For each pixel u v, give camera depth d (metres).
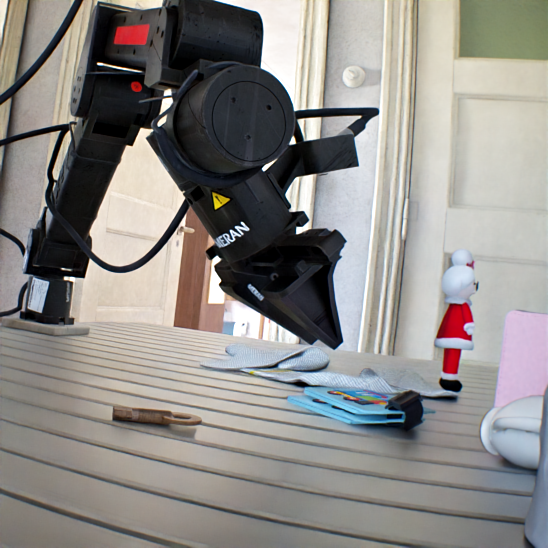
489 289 1.861
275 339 2.084
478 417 0.560
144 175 2.924
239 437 0.432
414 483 0.346
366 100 2.066
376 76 2.060
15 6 2.590
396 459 0.399
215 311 6.294
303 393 0.637
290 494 0.317
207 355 0.874
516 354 0.480
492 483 0.347
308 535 0.261
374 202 2.000
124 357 0.765
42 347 0.761
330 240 0.435
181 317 6.063
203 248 6.054
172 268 3.186
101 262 0.731
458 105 1.958
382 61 2.057
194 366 0.756
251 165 0.417
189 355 0.853
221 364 0.768
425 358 1.902
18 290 2.522
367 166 2.042
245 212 0.481
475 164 1.919
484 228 1.875
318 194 2.097
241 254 0.491
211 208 0.485
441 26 1.990
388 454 0.414
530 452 0.362
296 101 2.145
